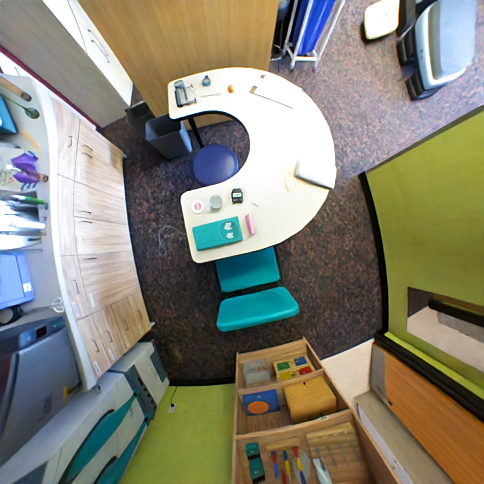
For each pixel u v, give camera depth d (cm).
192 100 76.7
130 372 87.3
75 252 75.8
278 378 110.2
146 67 72.8
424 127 155.8
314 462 55.3
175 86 75.4
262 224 75.7
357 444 54.6
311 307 146.6
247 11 59.2
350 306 146.4
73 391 51.8
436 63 139.5
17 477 50.7
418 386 89.7
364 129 154.6
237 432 61.8
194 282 147.7
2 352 43.6
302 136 77.6
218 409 100.6
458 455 86.3
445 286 76.8
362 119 155.3
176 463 68.4
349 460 56.4
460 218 66.1
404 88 158.4
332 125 154.5
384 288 142.1
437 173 71.7
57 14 80.6
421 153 77.9
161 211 150.6
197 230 73.2
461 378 79.4
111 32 56.8
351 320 145.7
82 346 58.7
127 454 63.0
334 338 145.0
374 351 137.6
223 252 75.2
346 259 148.4
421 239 93.0
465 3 140.0
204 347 145.0
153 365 120.6
